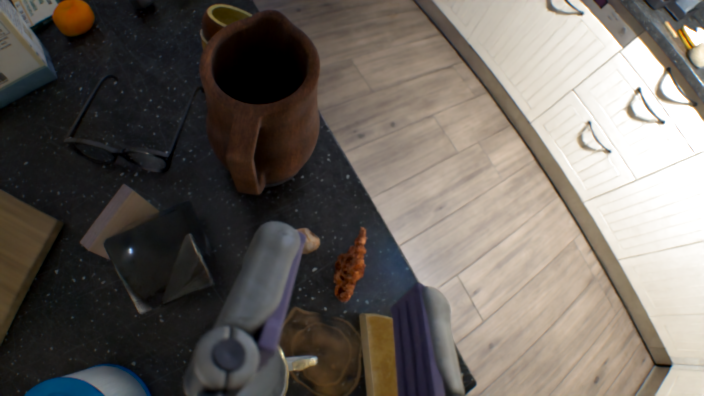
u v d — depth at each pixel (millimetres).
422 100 1693
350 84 1638
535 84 1467
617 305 1478
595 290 1484
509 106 1745
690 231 1038
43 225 319
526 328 1340
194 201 386
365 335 347
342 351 356
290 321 358
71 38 434
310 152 364
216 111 271
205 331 335
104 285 328
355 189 433
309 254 390
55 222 324
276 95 400
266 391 310
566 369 1299
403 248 1372
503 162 1653
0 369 268
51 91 397
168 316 332
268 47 320
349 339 362
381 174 1481
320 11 1803
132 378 291
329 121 1531
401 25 1890
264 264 73
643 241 1241
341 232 408
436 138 1618
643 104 1055
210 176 401
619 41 1041
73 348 296
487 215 1513
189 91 439
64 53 423
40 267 317
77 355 295
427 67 1795
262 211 398
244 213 393
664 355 1334
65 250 331
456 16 1710
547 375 1274
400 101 1660
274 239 79
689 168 976
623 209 1286
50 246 324
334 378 343
